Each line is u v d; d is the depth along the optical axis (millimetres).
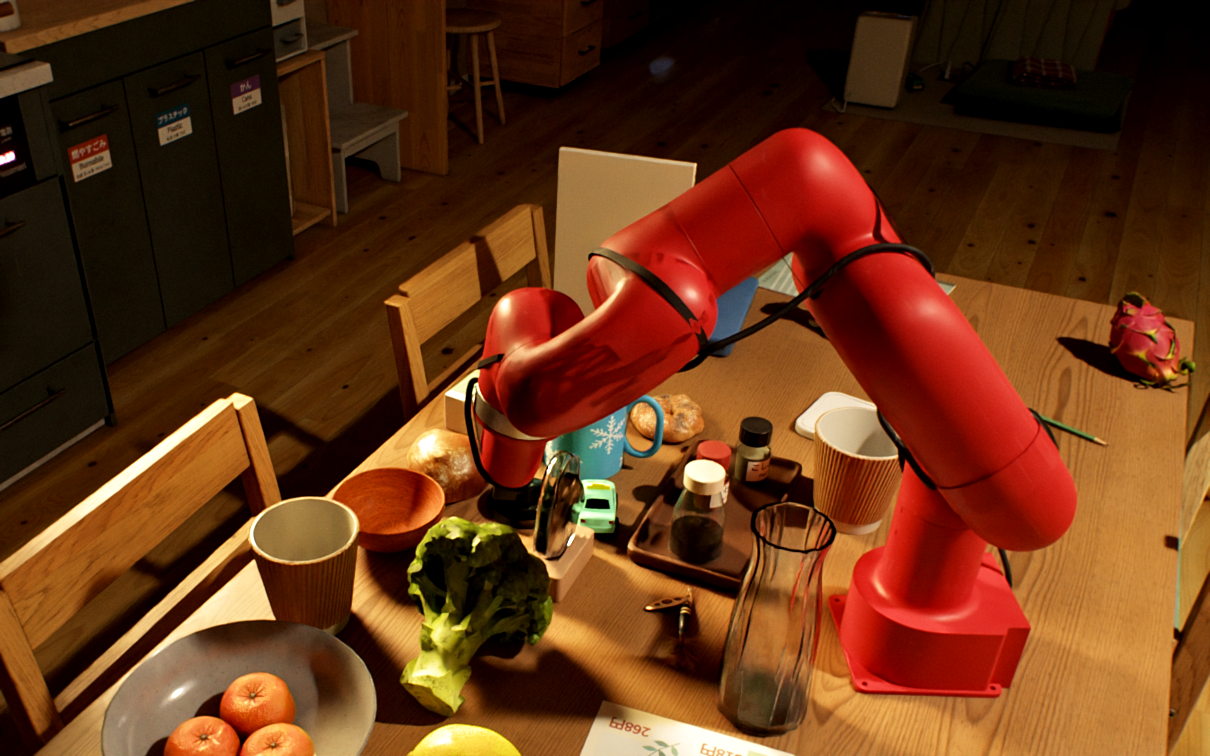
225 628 1008
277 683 967
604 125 4561
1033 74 4555
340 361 2955
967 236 3631
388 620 1115
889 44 4549
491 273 1734
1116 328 1494
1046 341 1595
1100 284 3336
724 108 4743
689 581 1165
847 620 1069
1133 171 4108
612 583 1162
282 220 3353
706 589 1154
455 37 4810
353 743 939
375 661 1067
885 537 1226
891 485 1187
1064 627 1109
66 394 2530
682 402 1407
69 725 1001
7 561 1065
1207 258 3483
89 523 1131
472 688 1039
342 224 3715
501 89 4958
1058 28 4963
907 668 1024
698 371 1525
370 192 3951
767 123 4578
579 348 792
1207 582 1207
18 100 2216
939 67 5220
